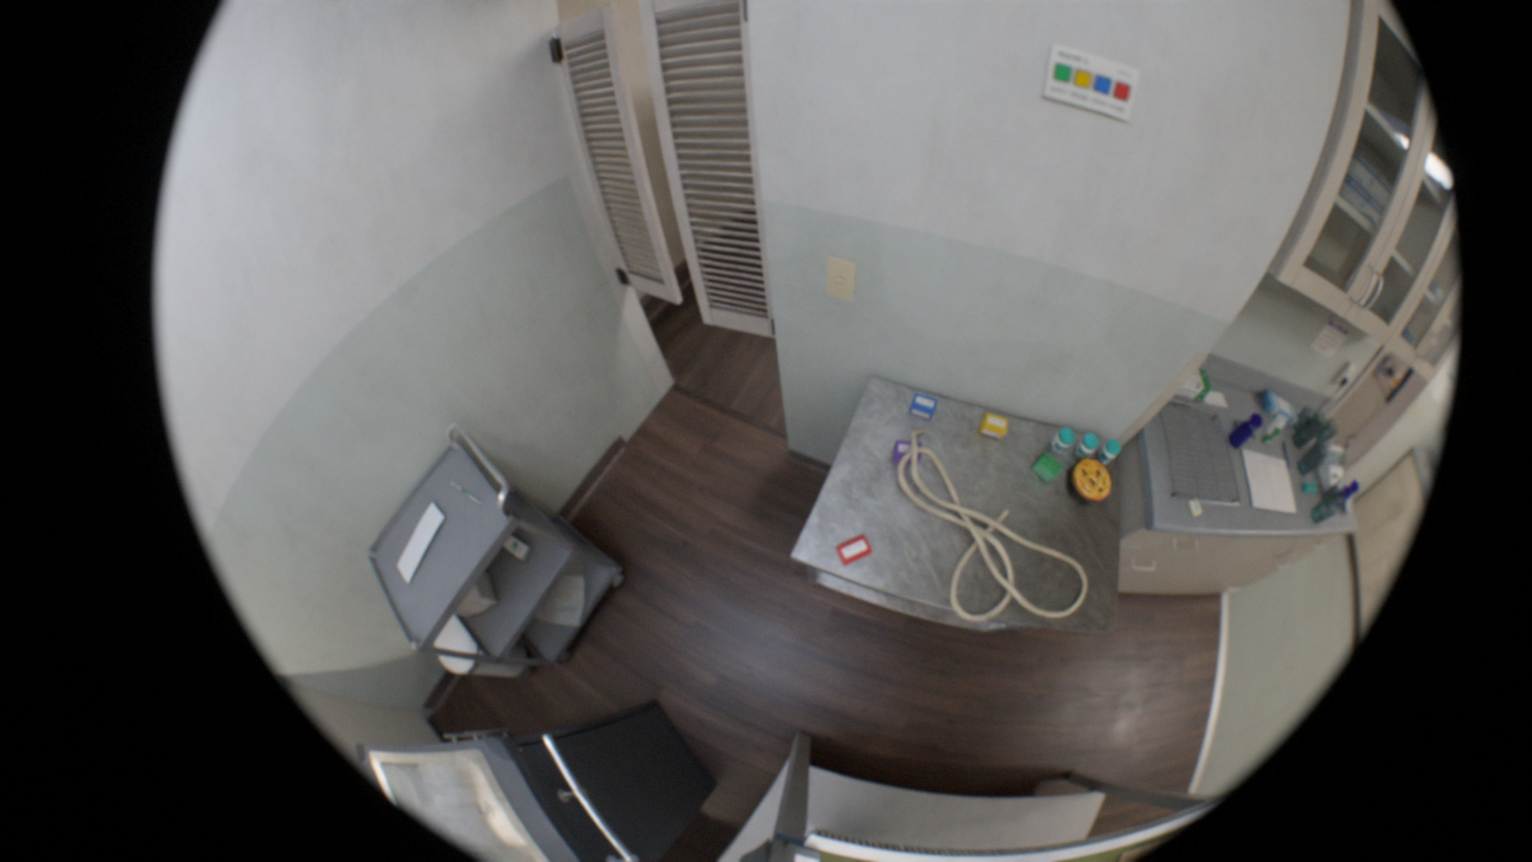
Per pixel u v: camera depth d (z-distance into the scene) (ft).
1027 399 2.741
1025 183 1.800
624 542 4.229
